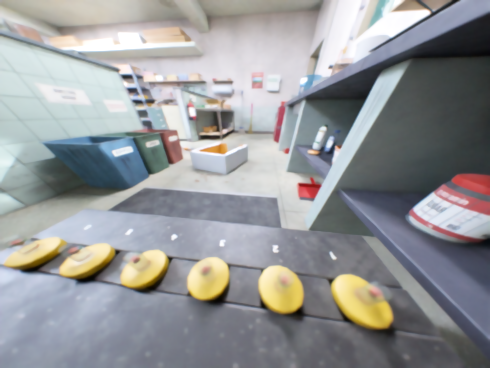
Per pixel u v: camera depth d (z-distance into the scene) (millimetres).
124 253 185
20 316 127
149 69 3390
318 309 134
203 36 2896
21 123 785
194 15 2374
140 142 1076
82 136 1057
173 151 1498
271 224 713
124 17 2750
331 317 129
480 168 386
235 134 3893
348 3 1500
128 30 2982
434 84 288
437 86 289
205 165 1337
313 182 1071
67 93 951
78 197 924
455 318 190
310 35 2700
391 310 134
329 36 1910
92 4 2429
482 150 356
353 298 130
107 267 168
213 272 150
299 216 773
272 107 3588
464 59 261
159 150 1285
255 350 110
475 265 242
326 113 1006
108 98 1204
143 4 2417
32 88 809
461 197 253
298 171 1356
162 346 112
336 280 146
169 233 217
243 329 121
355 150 399
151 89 3535
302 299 141
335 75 484
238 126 4014
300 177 1256
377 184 461
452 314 193
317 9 2487
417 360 106
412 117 329
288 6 2425
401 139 363
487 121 316
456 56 261
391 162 407
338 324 124
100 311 131
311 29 2649
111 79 1212
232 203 876
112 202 876
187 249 192
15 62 746
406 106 317
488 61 259
